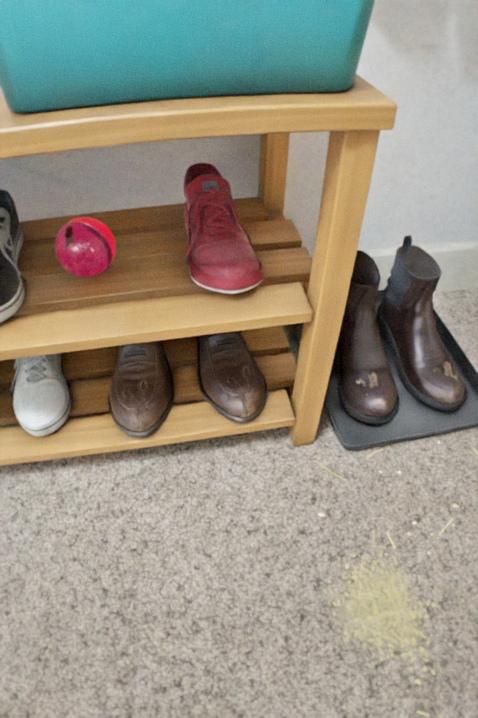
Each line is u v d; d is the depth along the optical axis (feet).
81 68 1.006
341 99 1.134
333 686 1.510
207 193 1.754
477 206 2.641
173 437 2.012
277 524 1.947
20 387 2.026
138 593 1.742
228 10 0.967
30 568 1.791
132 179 2.184
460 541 1.877
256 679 1.532
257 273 1.651
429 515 1.964
